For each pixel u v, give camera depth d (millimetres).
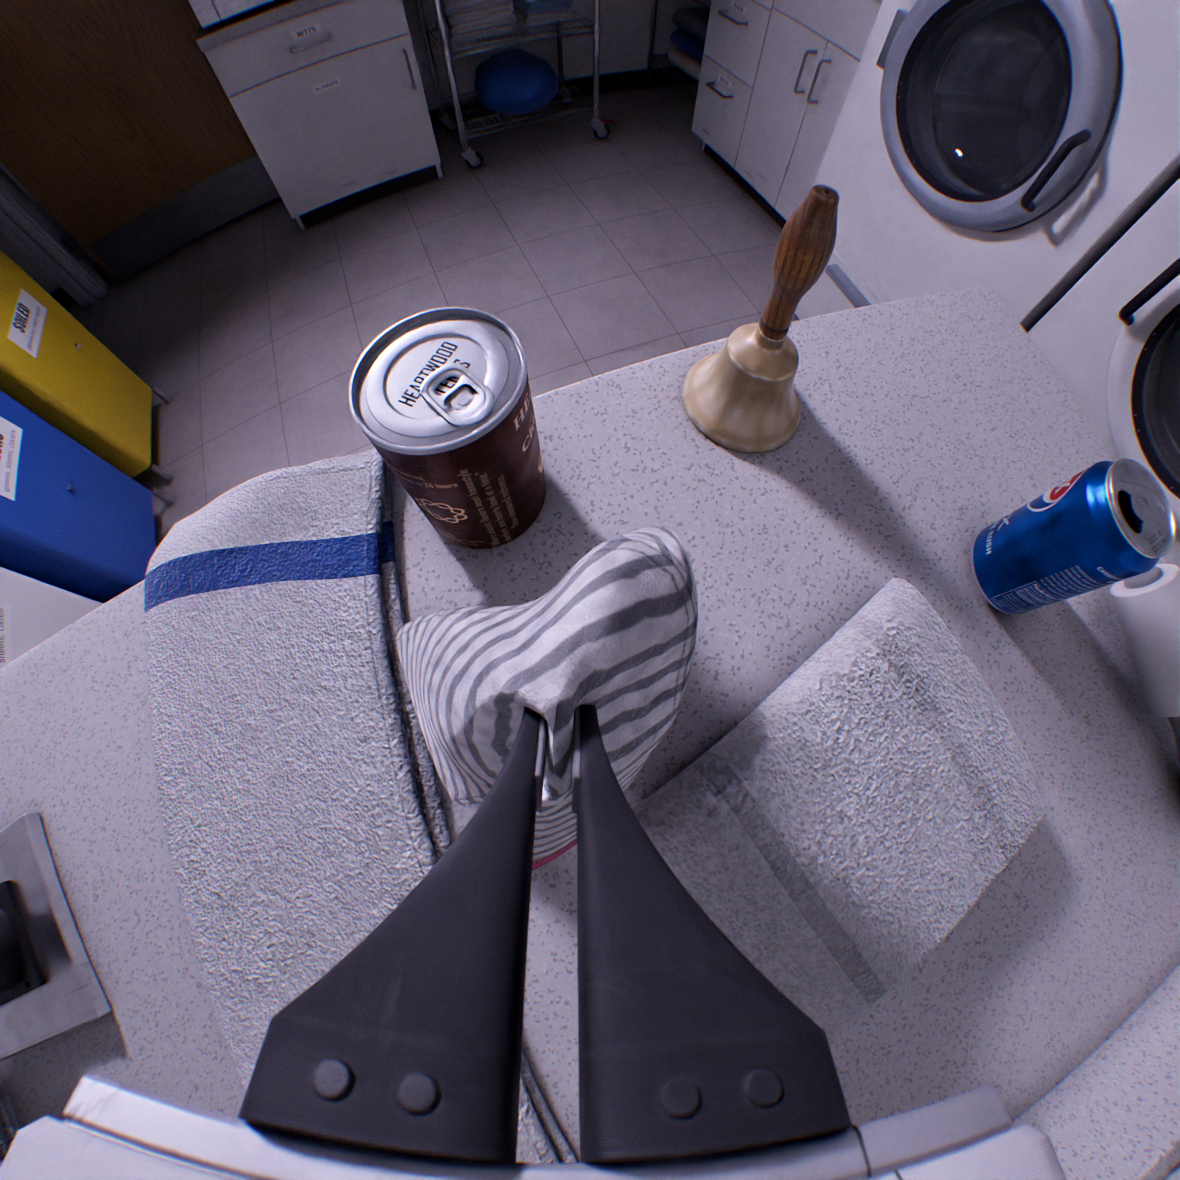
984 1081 208
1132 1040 194
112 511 984
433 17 1275
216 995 213
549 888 246
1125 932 229
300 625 269
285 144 1188
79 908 225
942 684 239
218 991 213
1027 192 549
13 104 782
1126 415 601
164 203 1364
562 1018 227
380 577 277
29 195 1081
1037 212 590
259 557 278
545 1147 196
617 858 72
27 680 263
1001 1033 217
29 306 754
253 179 1487
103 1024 205
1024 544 236
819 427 316
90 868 233
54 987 198
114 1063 199
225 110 1189
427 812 249
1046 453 319
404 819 242
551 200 1583
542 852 169
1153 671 243
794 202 1361
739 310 1448
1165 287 452
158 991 216
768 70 1103
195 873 230
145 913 229
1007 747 231
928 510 303
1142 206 465
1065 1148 161
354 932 228
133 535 1050
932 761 227
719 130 1461
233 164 1387
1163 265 460
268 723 254
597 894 66
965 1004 224
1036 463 317
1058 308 664
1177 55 301
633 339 1406
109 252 1390
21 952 197
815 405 320
